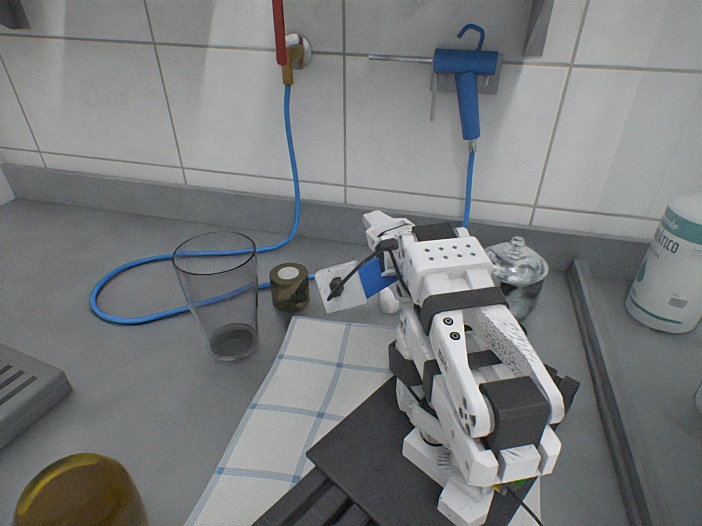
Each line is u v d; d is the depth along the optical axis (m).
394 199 0.728
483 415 0.228
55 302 0.633
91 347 0.560
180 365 0.537
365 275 0.364
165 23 0.660
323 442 0.399
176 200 0.814
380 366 0.538
